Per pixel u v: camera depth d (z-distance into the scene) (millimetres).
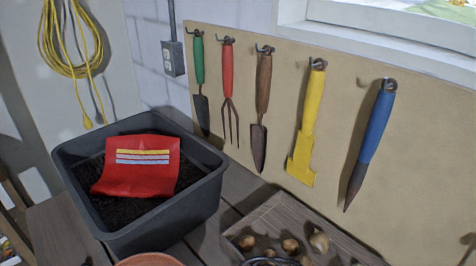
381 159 419
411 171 386
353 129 439
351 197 464
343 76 416
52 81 926
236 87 633
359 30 478
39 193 1052
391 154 403
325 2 502
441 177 352
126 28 1051
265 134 606
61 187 1121
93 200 508
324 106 466
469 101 291
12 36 763
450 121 318
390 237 459
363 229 502
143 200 520
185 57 793
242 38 554
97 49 909
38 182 1032
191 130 957
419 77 329
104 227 458
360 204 486
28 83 865
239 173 723
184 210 491
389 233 458
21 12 753
